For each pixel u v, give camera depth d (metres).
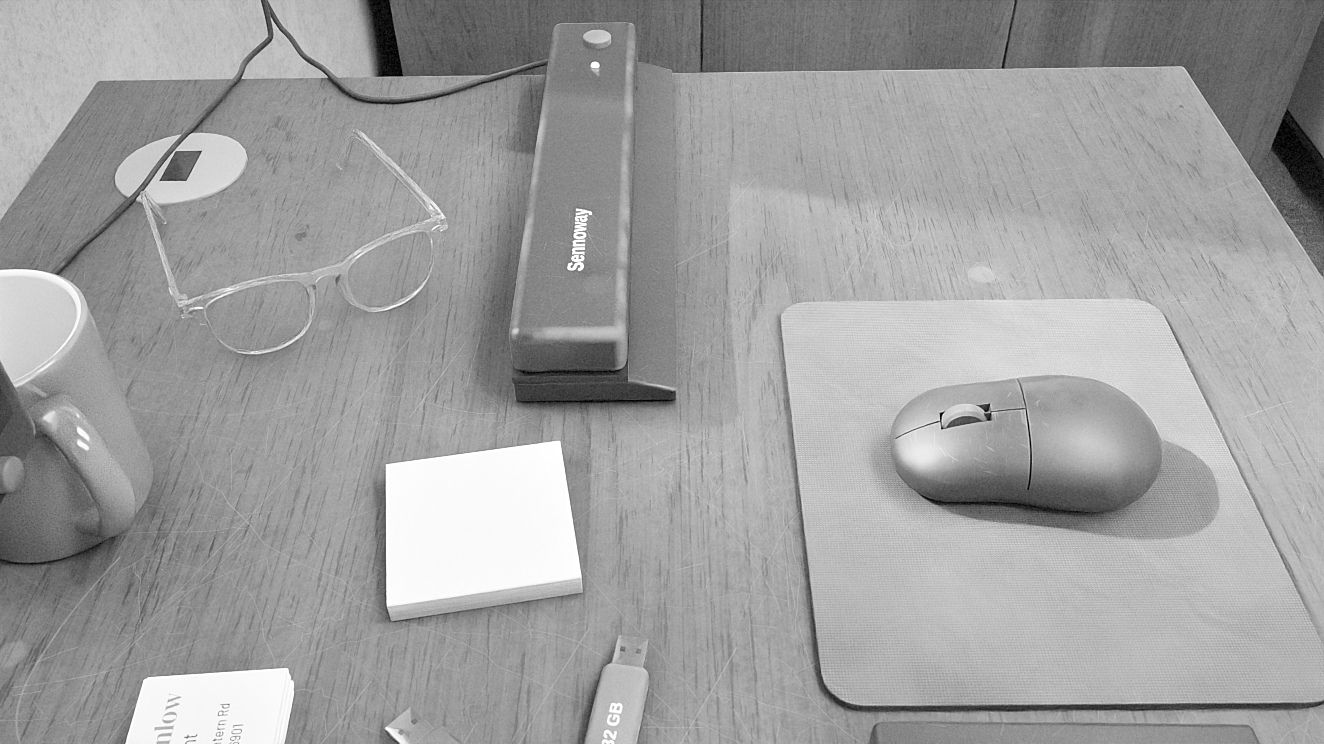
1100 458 0.474
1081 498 0.477
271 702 0.424
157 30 0.982
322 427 0.543
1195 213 0.655
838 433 0.530
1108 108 0.738
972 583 0.468
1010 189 0.675
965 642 0.448
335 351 0.581
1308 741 0.420
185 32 1.039
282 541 0.494
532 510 0.491
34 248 0.647
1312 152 1.896
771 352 0.576
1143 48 1.625
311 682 0.444
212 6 1.101
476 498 0.496
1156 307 0.596
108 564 0.486
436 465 0.511
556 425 0.541
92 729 0.431
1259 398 0.548
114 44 0.906
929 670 0.439
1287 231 0.642
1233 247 0.632
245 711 0.421
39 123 0.797
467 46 1.624
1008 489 0.481
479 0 1.578
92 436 0.430
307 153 0.713
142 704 0.424
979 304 0.594
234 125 0.738
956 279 0.615
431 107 0.751
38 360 0.504
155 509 0.508
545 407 0.550
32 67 0.789
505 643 0.456
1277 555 0.476
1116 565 0.474
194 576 0.481
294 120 0.742
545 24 1.602
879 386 0.551
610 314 0.529
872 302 0.596
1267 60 1.637
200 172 0.696
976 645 0.447
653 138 0.695
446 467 0.510
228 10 1.140
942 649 0.446
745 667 0.446
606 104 0.663
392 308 0.605
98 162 0.709
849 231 0.647
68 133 0.734
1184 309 0.595
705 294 0.609
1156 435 0.492
